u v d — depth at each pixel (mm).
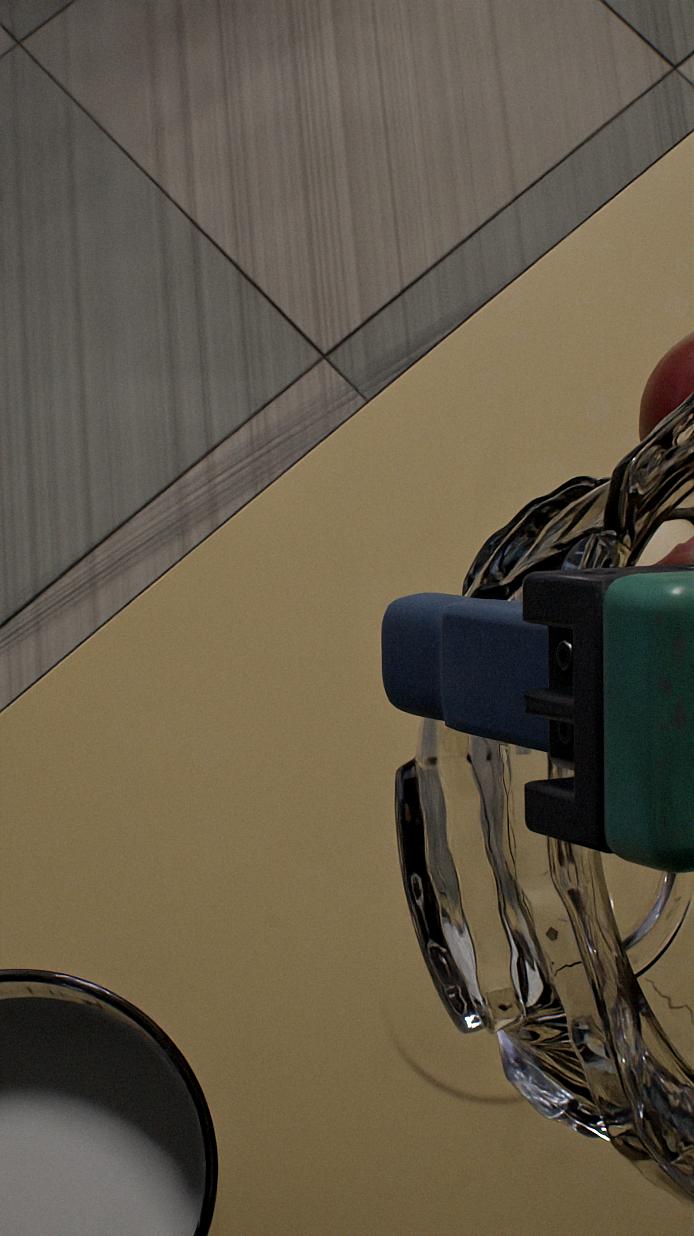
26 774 714
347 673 721
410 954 695
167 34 1635
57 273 1584
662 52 1621
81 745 717
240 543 734
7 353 1568
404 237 1584
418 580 729
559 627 341
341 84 1619
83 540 1527
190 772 713
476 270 1575
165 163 1606
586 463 738
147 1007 693
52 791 713
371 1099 683
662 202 764
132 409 1553
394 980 693
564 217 1585
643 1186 673
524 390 746
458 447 741
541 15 1631
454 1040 687
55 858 707
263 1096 684
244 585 730
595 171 1595
